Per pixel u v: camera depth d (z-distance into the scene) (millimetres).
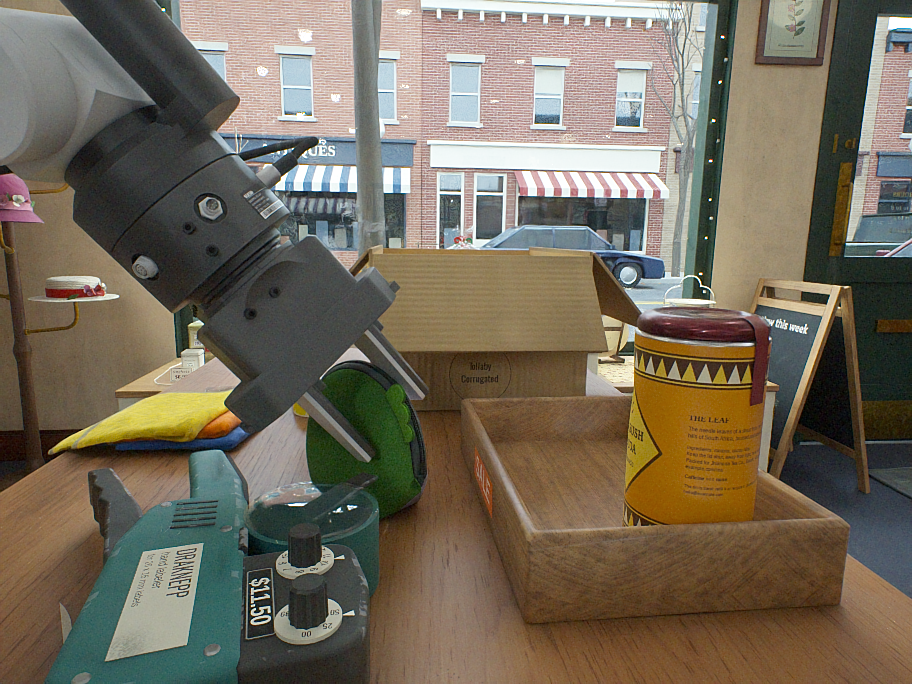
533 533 275
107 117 286
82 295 2119
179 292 304
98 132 288
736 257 2703
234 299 314
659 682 246
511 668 252
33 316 2470
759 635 276
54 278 2108
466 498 414
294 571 243
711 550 285
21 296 2167
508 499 315
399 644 265
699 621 285
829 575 296
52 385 2525
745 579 290
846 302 2209
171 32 287
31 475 445
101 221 291
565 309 568
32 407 2230
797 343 2350
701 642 270
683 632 277
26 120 254
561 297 575
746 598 292
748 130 2608
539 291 577
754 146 2622
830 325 2210
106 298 2160
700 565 286
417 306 556
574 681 245
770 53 2550
